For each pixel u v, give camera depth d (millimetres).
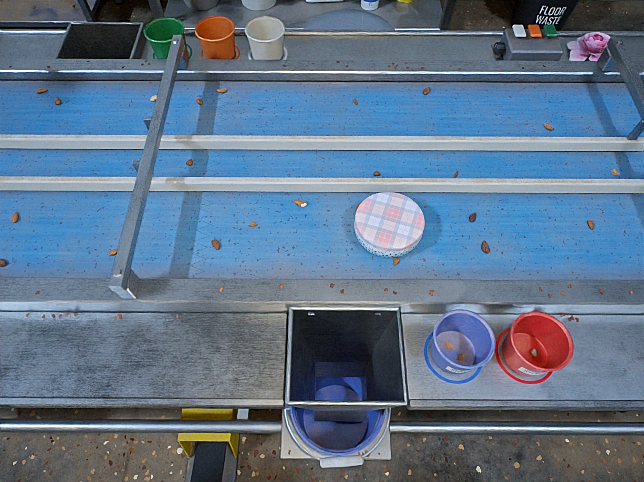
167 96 909
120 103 1016
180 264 816
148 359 749
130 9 2626
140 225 776
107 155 941
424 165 929
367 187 877
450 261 819
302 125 984
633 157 940
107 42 1186
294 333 775
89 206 878
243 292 762
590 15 2602
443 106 1012
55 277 803
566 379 734
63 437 1491
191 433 1333
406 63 1043
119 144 932
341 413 906
